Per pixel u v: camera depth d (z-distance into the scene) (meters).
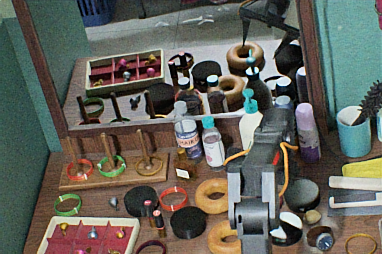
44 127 2.708
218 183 2.495
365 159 2.515
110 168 2.620
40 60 2.507
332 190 2.451
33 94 2.639
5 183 2.425
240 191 1.961
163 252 2.381
